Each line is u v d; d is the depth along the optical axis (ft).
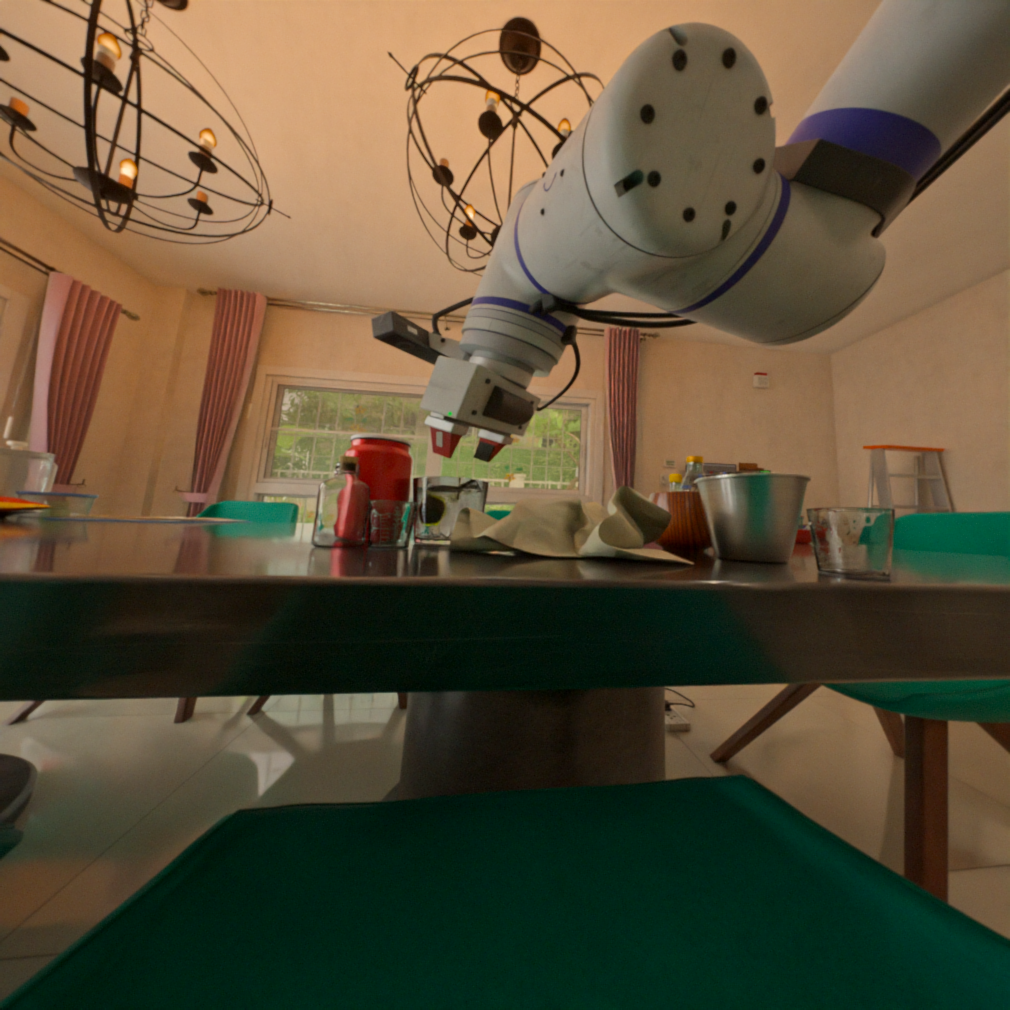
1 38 3.590
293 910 0.722
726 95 0.500
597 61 3.624
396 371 8.023
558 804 1.037
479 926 0.707
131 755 2.755
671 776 2.709
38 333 5.579
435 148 4.522
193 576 0.455
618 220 0.560
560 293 0.869
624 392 7.839
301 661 0.450
